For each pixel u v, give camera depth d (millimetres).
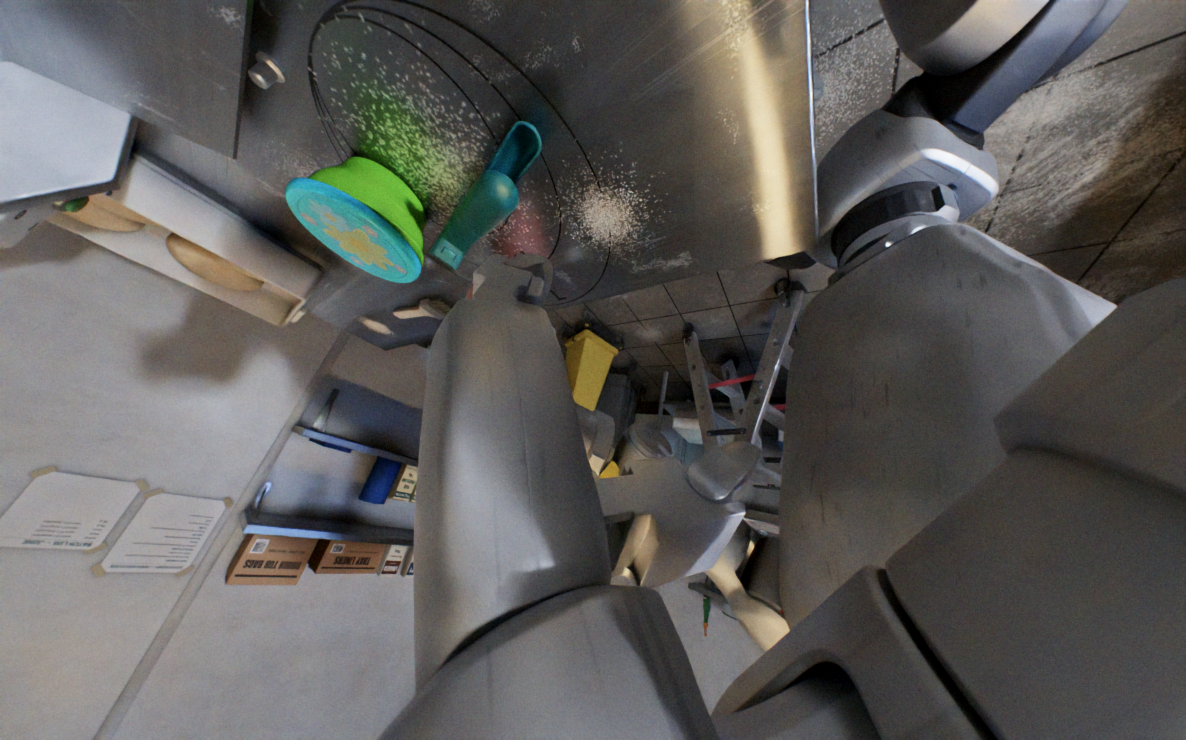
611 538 99
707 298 1658
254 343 1382
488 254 451
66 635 1010
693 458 2779
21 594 957
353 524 1598
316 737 1477
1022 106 760
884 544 173
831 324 265
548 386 74
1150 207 862
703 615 2250
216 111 310
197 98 297
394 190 355
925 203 260
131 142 324
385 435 1777
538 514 57
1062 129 776
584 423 332
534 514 57
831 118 875
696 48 204
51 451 1006
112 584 1079
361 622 1641
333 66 275
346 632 1589
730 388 1827
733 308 1673
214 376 1285
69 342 1039
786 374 2112
